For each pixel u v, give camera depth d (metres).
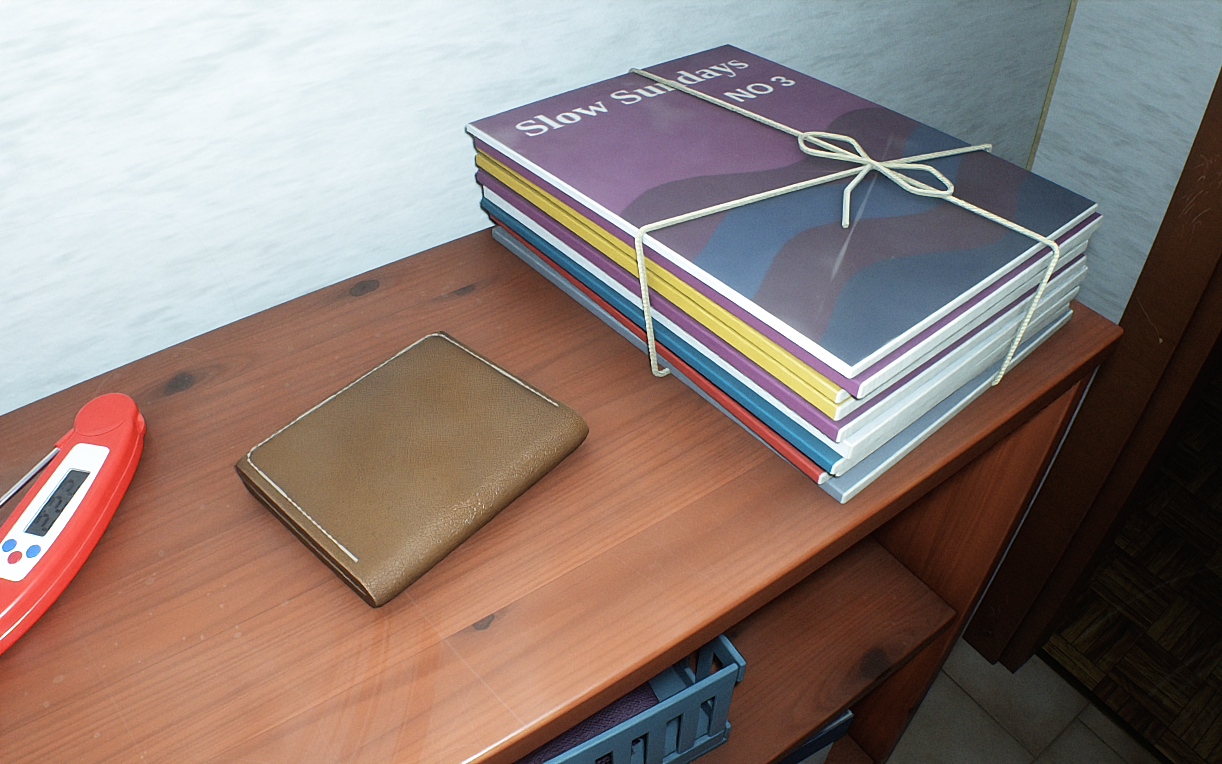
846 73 0.610
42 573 0.279
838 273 0.320
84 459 0.321
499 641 0.280
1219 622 1.214
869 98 0.642
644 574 0.300
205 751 0.247
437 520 0.298
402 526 0.295
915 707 0.661
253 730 0.253
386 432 0.331
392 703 0.262
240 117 0.380
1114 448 0.880
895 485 0.329
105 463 0.319
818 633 0.555
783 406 0.321
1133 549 1.337
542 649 0.277
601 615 0.287
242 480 0.336
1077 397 0.427
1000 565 1.122
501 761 0.257
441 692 0.265
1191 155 0.687
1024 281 0.334
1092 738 1.088
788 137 0.409
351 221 0.448
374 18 0.391
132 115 0.349
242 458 0.322
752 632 0.557
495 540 0.312
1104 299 0.840
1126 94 0.731
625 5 0.469
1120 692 1.138
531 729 0.257
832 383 0.292
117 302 0.393
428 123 0.441
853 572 0.592
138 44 0.334
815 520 0.317
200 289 0.417
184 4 0.336
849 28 0.585
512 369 0.386
